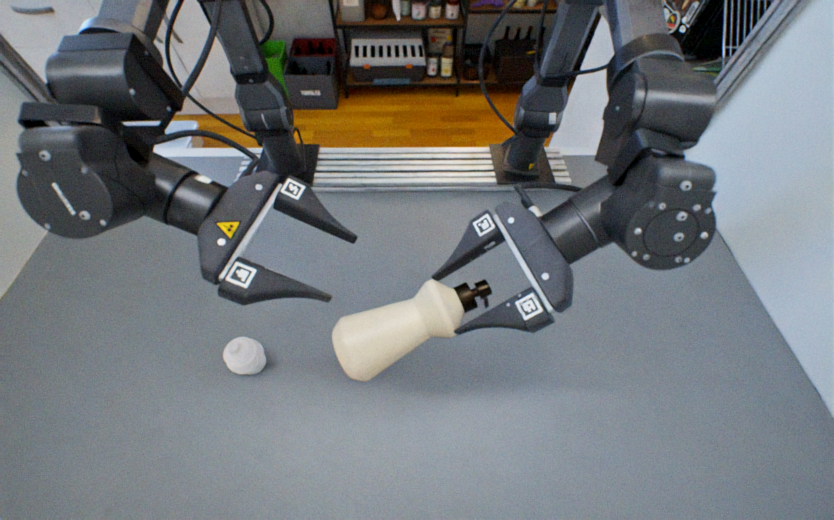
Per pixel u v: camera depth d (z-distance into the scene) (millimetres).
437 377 560
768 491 485
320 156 795
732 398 552
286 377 556
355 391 546
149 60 290
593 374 568
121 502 464
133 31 289
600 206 300
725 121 716
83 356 568
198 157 828
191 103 2304
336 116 2389
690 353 590
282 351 579
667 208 238
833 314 538
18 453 492
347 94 2474
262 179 345
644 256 252
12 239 640
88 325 597
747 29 1071
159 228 712
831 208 539
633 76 269
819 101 553
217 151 846
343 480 482
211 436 508
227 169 808
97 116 255
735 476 494
